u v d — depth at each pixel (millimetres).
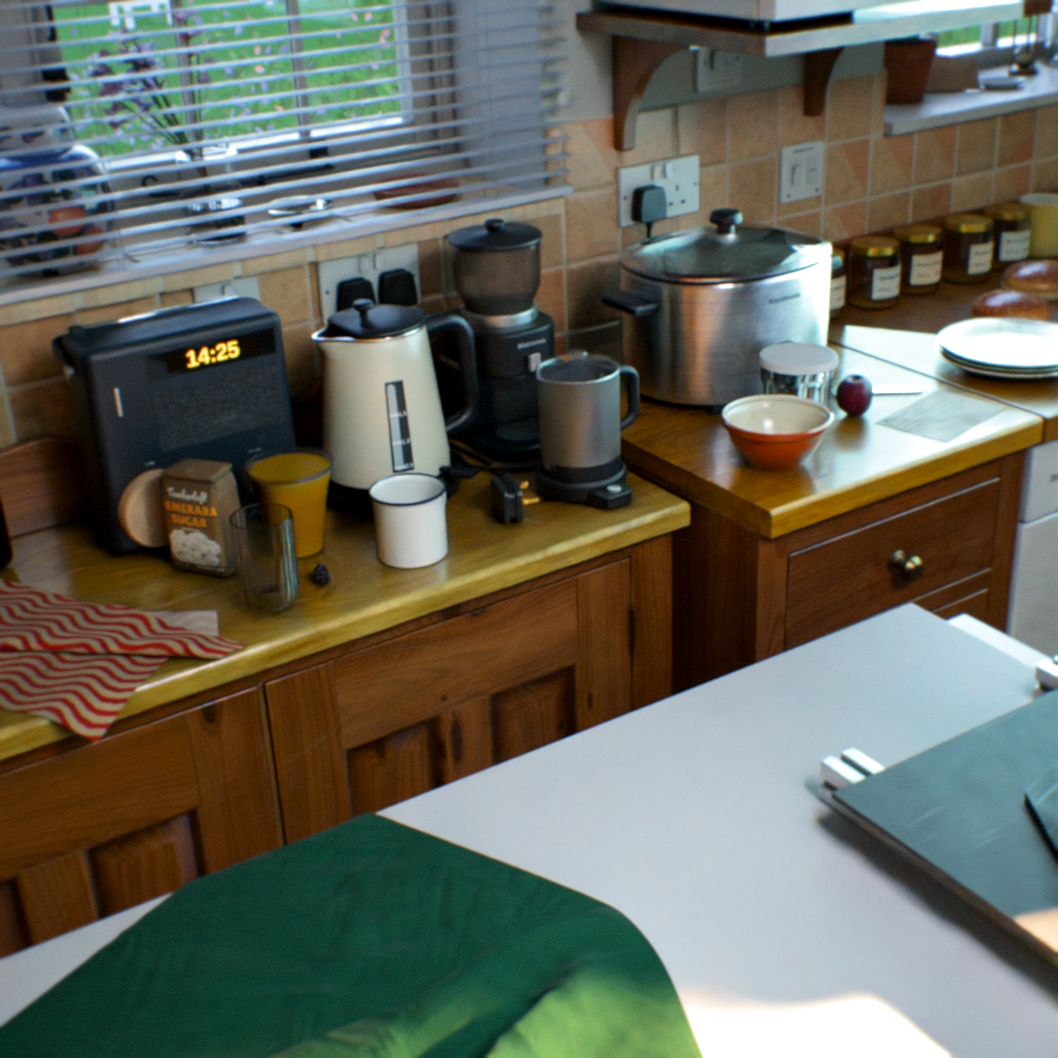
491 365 1858
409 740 1691
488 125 2150
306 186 2096
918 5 1908
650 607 1823
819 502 1702
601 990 1116
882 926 1184
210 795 1557
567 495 1774
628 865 1266
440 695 1685
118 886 1538
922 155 2448
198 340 1649
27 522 1764
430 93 1875
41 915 1494
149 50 1741
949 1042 1071
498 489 1723
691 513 1796
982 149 2523
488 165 1982
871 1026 1088
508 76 2072
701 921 1198
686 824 1314
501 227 1851
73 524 1789
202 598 1603
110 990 1151
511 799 1358
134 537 1671
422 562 1645
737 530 1728
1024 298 2184
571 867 1267
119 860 1527
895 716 1455
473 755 1745
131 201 2001
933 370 2054
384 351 1713
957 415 1900
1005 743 1326
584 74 2038
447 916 1213
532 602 1714
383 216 2001
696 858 1271
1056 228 2500
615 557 1762
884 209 2442
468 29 2126
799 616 1783
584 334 2187
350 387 1731
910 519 1836
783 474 1756
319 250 1884
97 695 1428
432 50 2169
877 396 1973
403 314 1755
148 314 1684
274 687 1555
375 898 1237
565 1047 1070
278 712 1569
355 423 1744
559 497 1779
